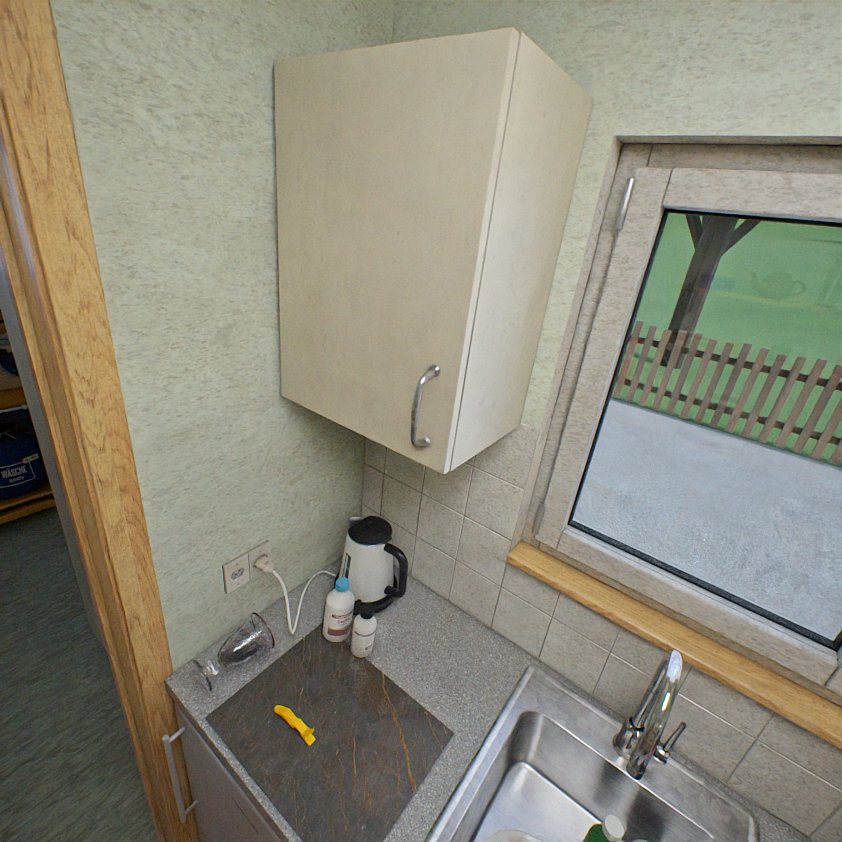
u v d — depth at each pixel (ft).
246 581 3.526
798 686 2.700
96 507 2.437
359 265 2.377
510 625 3.757
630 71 2.240
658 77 2.180
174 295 2.394
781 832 2.753
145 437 2.525
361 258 2.356
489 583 3.771
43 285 1.941
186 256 2.377
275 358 3.069
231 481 3.118
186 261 2.385
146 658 2.993
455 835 2.561
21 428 9.575
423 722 3.099
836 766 2.540
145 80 1.988
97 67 1.846
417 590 4.204
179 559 2.987
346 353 2.626
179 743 3.521
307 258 2.605
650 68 2.189
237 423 2.996
